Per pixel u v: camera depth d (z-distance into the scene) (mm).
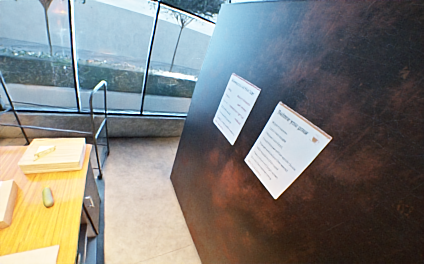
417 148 311
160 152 2689
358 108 433
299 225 602
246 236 887
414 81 313
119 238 1371
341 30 459
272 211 736
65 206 716
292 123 655
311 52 564
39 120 1835
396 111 348
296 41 617
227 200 1073
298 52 614
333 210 489
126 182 1959
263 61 794
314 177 563
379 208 374
